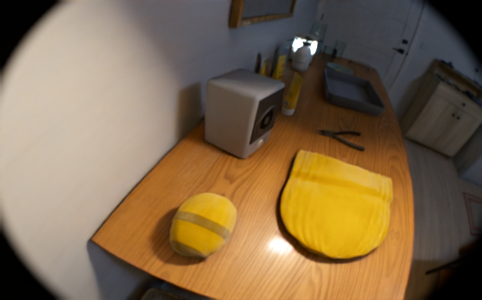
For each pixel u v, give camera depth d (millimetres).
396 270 265
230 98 342
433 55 1499
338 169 395
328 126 549
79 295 250
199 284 245
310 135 511
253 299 235
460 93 1348
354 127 564
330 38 1897
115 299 397
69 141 206
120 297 424
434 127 1764
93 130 239
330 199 349
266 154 449
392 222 345
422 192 1510
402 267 268
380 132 566
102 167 280
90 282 290
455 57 1354
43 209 183
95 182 274
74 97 188
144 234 293
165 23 255
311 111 593
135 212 318
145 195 345
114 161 302
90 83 201
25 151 147
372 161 469
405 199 390
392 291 233
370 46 1792
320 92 695
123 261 412
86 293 274
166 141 432
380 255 292
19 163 141
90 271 291
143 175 398
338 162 409
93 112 226
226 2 357
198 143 452
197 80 436
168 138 435
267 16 547
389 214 336
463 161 1693
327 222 314
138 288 536
